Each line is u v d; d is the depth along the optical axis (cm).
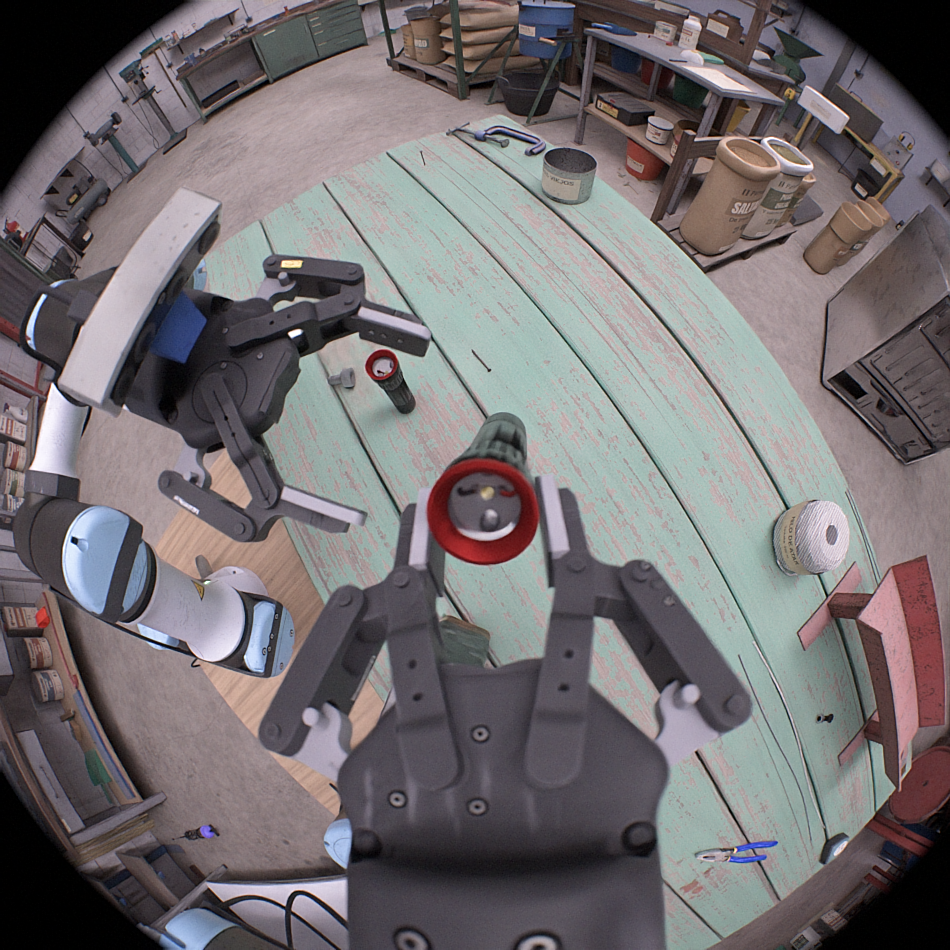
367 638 12.0
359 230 59.8
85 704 92.4
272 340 16.1
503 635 46.7
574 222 58.6
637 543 48.4
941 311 55.3
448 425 51.9
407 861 5.4
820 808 36.7
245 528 14.7
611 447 50.8
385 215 60.3
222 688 50.5
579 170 58.1
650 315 54.6
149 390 12.9
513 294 55.6
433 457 51.2
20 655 78.6
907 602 32.3
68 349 11.7
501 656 46.2
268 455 17.2
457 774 7.0
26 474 14.9
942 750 61.8
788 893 30.4
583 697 8.1
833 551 37.6
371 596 11.9
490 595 47.7
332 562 48.9
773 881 32.7
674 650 9.0
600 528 48.9
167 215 8.5
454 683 9.3
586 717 8.2
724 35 68.8
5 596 83.8
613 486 49.8
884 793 33.6
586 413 51.7
